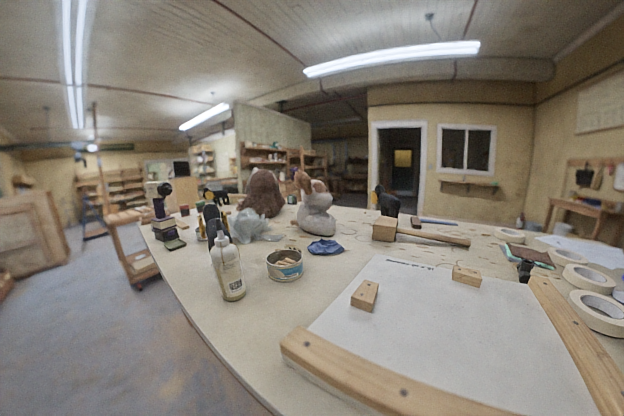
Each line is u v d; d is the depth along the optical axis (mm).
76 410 384
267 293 358
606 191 917
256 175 888
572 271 245
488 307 234
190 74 2607
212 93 3544
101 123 3435
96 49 1250
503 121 2420
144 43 1514
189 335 1068
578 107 1149
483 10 1110
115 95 2456
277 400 156
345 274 422
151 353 858
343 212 1022
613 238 789
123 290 1436
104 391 534
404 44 2080
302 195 701
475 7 1058
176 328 1109
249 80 3291
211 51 2104
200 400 653
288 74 3204
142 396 588
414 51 1687
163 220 607
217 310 300
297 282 397
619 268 216
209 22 1518
